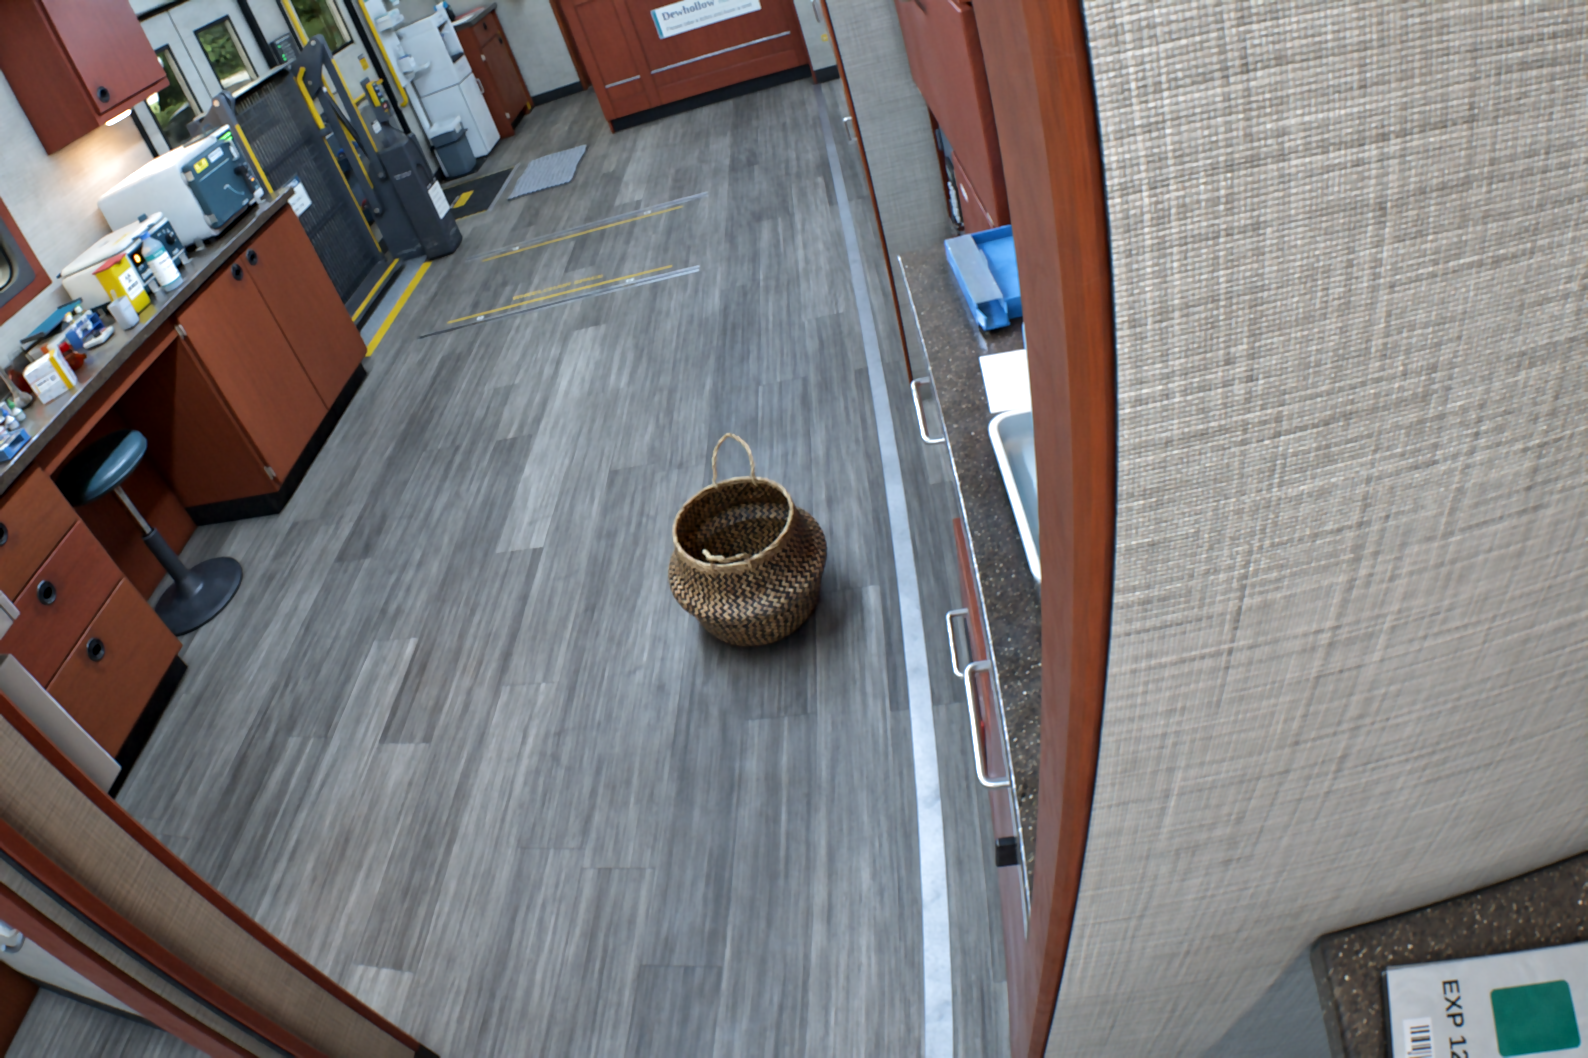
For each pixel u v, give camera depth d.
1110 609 0.232
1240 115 0.148
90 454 2.662
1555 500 0.168
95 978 0.895
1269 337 0.172
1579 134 0.120
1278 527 0.200
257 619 2.682
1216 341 0.177
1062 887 0.322
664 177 4.517
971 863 1.291
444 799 1.853
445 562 2.574
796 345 2.798
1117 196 0.166
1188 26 0.142
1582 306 0.139
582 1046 1.282
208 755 2.233
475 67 6.214
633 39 5.126
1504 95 0.124
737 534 2.073
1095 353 0.185
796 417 2.499
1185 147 0.156
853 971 1.224
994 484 0.804
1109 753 0.266
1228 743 0.252
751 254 3.438
